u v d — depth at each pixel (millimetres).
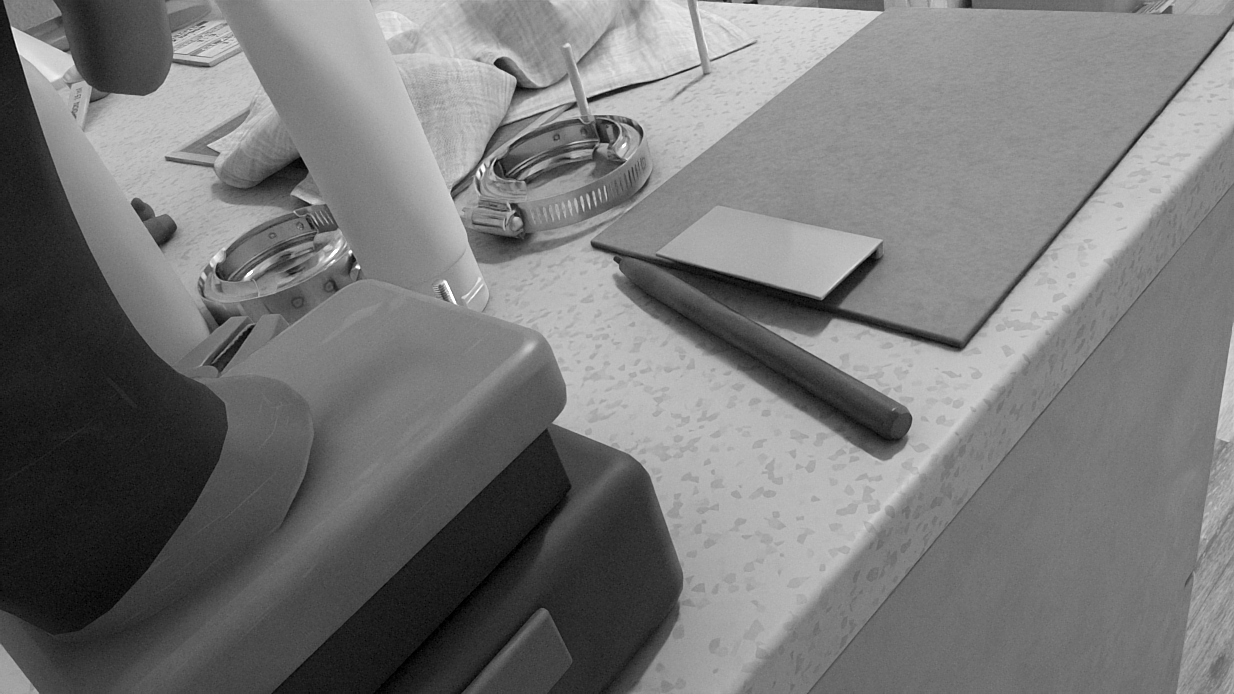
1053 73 378
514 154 431
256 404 160
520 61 511
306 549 148
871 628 247
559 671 189
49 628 143
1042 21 418
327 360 190
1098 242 293
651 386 294
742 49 491
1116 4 2201
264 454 154
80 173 324
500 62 504
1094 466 334
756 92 445
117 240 337
